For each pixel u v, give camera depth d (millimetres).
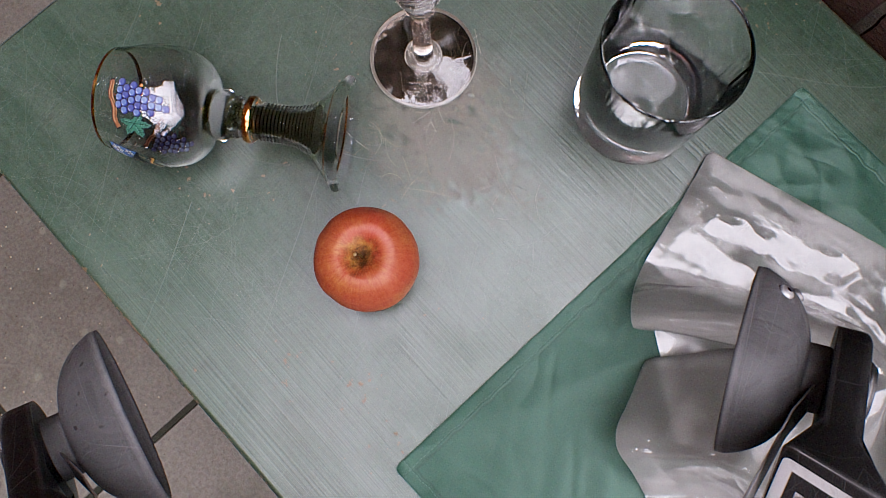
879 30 525
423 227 479
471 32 498
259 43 498
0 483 1021
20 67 497
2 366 1045
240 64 496
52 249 1069
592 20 499
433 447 458
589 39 497
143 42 499
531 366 464
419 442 459
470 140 487
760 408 139
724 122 487
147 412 1034
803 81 491
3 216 1077
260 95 493
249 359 467
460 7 501
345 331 469
